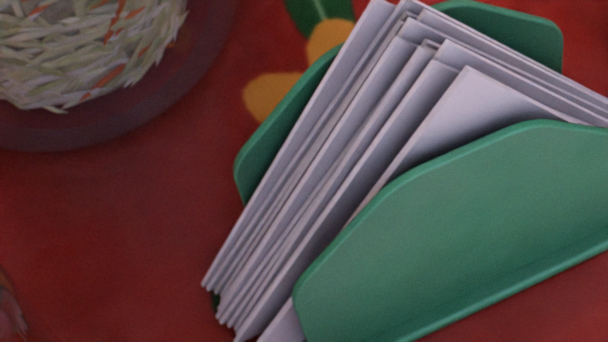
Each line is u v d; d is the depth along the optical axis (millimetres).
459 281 409
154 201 441
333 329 393
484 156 356
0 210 438
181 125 458
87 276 425
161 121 459
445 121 349
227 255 409
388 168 357
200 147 453
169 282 424
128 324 415
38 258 428
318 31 481
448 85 352
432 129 349
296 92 373
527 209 394
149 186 444
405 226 364
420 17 351
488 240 397
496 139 353
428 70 343
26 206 439
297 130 377
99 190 443
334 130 365
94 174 446
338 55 361
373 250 366
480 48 375
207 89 467
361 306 390
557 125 364
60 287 422
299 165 386
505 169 367
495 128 365
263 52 476
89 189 443
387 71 353
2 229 434
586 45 479
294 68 472
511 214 391
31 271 425
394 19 356
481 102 351
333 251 356
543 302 423
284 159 385
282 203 391
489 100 352
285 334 399
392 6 355
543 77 404
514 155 364
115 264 427
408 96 348
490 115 358
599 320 419
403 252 376
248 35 480
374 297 389
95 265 427
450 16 381
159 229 435
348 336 402
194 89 467
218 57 474
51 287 422
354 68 366
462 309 416
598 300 423
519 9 488
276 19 484
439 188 357
